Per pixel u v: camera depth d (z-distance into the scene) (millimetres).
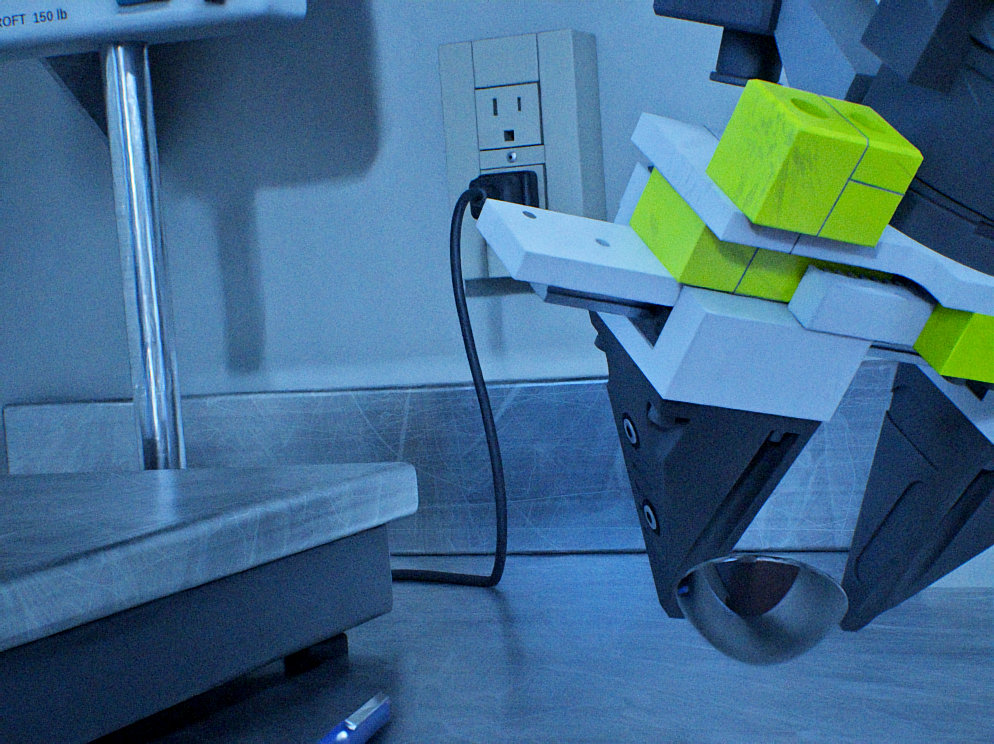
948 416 439
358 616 755
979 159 377
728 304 379
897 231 387
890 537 453
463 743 609
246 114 1058
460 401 1004
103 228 1101
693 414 390
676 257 377
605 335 404
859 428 926
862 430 926
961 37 371
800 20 423
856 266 392
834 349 391
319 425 1038
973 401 433
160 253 871
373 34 1024
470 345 884
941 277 381
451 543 1016
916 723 595
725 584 357
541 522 995
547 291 375
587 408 978
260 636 685
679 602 378
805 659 698
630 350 392
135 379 875
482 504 1006
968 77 374
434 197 1021
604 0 973
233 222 1069
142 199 865
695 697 649
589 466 981
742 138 363
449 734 622
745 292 384
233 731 650
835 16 425
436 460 1013
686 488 405
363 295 1043
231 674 667
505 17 994
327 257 1049
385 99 1025
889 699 628
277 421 1047
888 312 389
